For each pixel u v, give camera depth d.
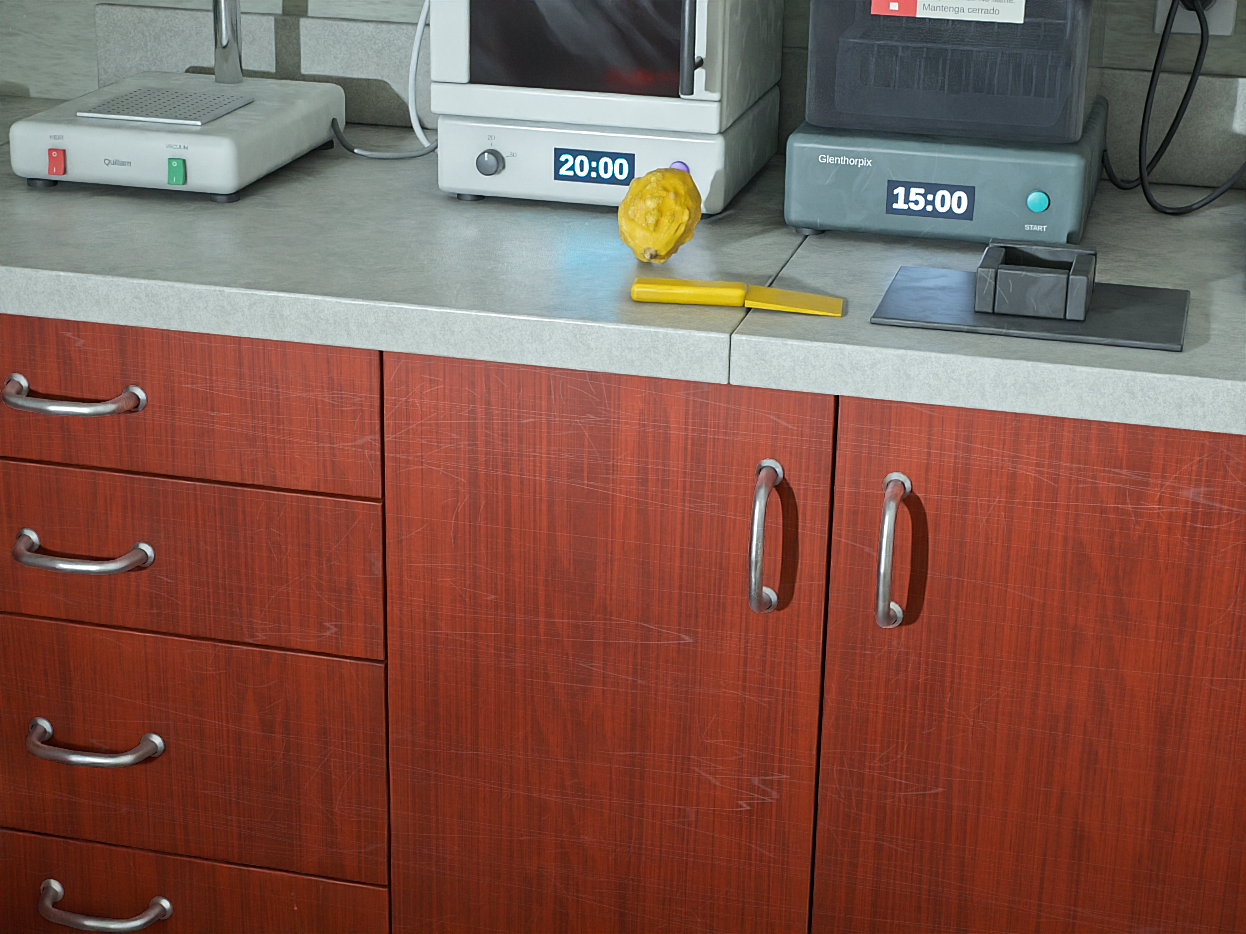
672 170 1.858
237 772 1.942
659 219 1.835
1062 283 1.708
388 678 1.877
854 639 1.765
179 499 1.872
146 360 1.840
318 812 1.934
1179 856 1.755
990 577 1.722
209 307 1.786
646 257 1.836
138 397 1.847
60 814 2.001
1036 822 1.775
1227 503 1.660
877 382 1.672
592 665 1.827
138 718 1.949
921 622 1.747
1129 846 1.763
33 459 1.905
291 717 1.912
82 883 2.018
